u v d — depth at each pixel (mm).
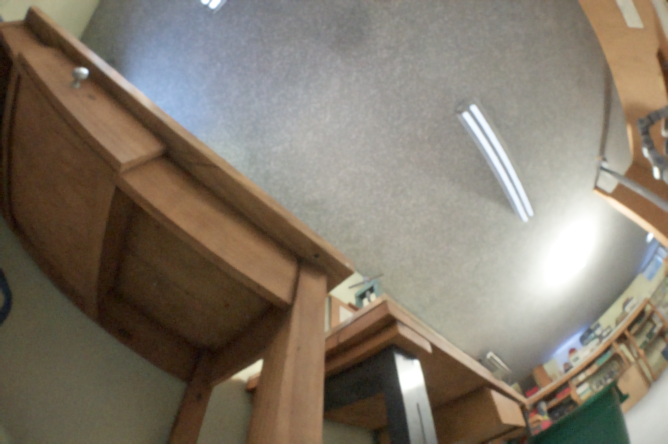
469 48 1152
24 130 189
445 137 1497
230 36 1162
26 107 167
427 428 337
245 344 510
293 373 259
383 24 1130
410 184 1686
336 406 553
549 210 1733
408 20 1100
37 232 312
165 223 285
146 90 1294
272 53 1243
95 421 299
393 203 1766
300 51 1241
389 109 1425
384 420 857
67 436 203
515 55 1112
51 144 219
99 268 337
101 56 1061
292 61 1275
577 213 1725
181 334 618
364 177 1670
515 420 676
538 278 2166
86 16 747
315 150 1579
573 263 2066
